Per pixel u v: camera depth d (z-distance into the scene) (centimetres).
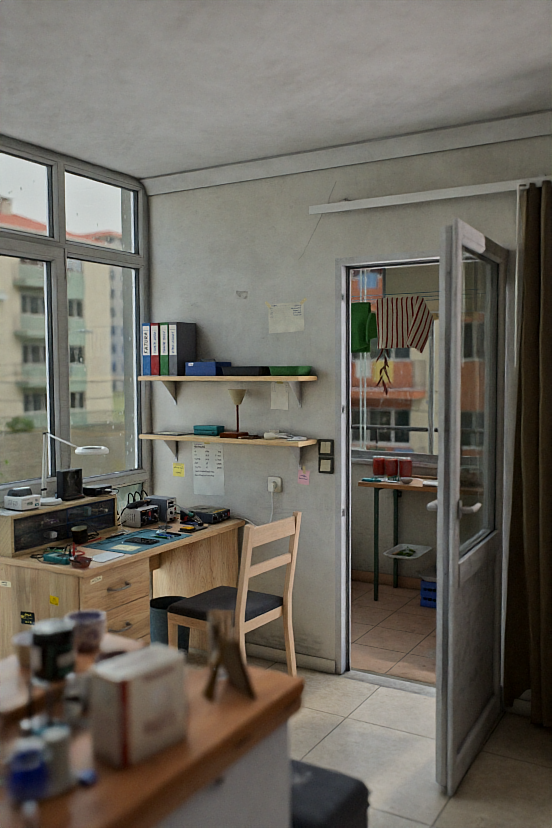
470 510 271.4
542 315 311.3
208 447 424.6
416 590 539.5
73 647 179.1
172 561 433.8
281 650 406.9
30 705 150.9
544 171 327.4
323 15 232.3
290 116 324.7
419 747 315.5
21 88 291.0
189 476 432.4
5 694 169.4
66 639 177.0
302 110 317.3
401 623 469.6
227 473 419.2
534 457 322.2
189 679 177.1
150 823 129.8
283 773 175.0
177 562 432.0
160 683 143.4
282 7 227.1
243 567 338.2
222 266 413.2
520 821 263.6
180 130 342.9
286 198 391.1
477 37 248.3
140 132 345.5
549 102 309.3
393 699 361.6
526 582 324.1
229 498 419.5
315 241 384.2
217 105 310.8
